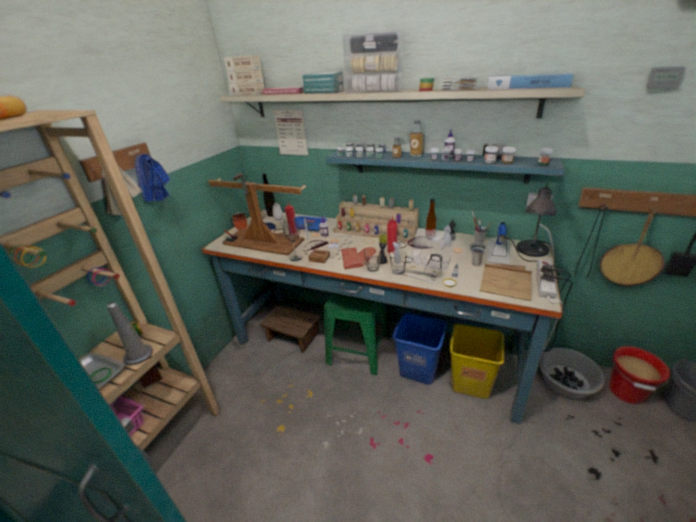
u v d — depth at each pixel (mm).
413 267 1654
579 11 1301
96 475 670
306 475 1587
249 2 1731
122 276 1551
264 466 1633
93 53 1355
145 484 645
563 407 1799
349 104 1798
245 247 1909
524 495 1465
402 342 1850
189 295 1975
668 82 1291
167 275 1818
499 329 2079
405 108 1705
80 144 1357
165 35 1622
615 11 1265
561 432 1687
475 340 1929
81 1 1294
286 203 2278
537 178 1639
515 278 1509
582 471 1531
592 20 1300
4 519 1285
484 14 1410
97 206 1447
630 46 1296
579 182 1582
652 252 1563
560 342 2030
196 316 2047
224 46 1896
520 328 1460
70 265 1366
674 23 1225
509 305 1393
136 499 674
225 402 1949
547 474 1529
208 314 2137
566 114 1474
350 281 1687
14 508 1164
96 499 767
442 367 2068
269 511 1471
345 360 2160
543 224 1734
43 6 1193
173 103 1711
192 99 1811
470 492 1487
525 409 1803
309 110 1897
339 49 1683
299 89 1737
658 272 1597
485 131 1623
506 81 1423
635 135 1422
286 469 1615
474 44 1472
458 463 1592
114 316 1323
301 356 2210
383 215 1972
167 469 1648
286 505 1486
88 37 1332
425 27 1507
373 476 1566
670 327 1752
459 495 1479
